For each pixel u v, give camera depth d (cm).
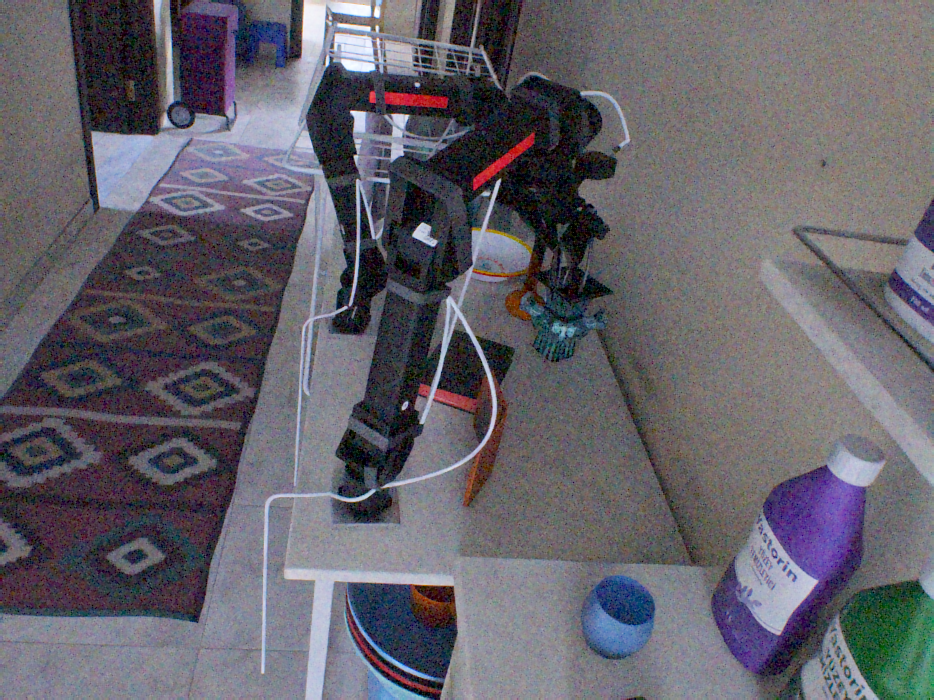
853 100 78.5
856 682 54.8
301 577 89.5
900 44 72.1
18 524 174.7
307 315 271.1
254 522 188.2
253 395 228.0
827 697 58.3
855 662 55.2
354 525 94.7
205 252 295.4
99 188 326.5
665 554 101.1
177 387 225.3
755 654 68.3
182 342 244.3
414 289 81.8
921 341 50.7
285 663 158.1
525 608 71.6
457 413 118.8
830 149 81.7
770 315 90.5
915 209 68.3
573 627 70.8
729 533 95.1
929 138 67.4
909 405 43.3
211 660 155.7
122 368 228.2
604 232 98.6
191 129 403.3
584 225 100.9
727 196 103.8
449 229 76.4
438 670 131.8
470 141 81.2
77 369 224.0
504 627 69.4
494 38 362.2
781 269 56.9
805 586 62.5
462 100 112.8
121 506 184.5
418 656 133.4
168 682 150.2
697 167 113.9
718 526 98.0
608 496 108.8
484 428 111.0
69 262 273.0
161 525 181.8
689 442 108.2
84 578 165.8
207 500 190.6
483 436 111.4
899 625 52.4
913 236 52.9
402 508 99.9
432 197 78.8
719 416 100.4
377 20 518.1
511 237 166.4
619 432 122.0
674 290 118.0
